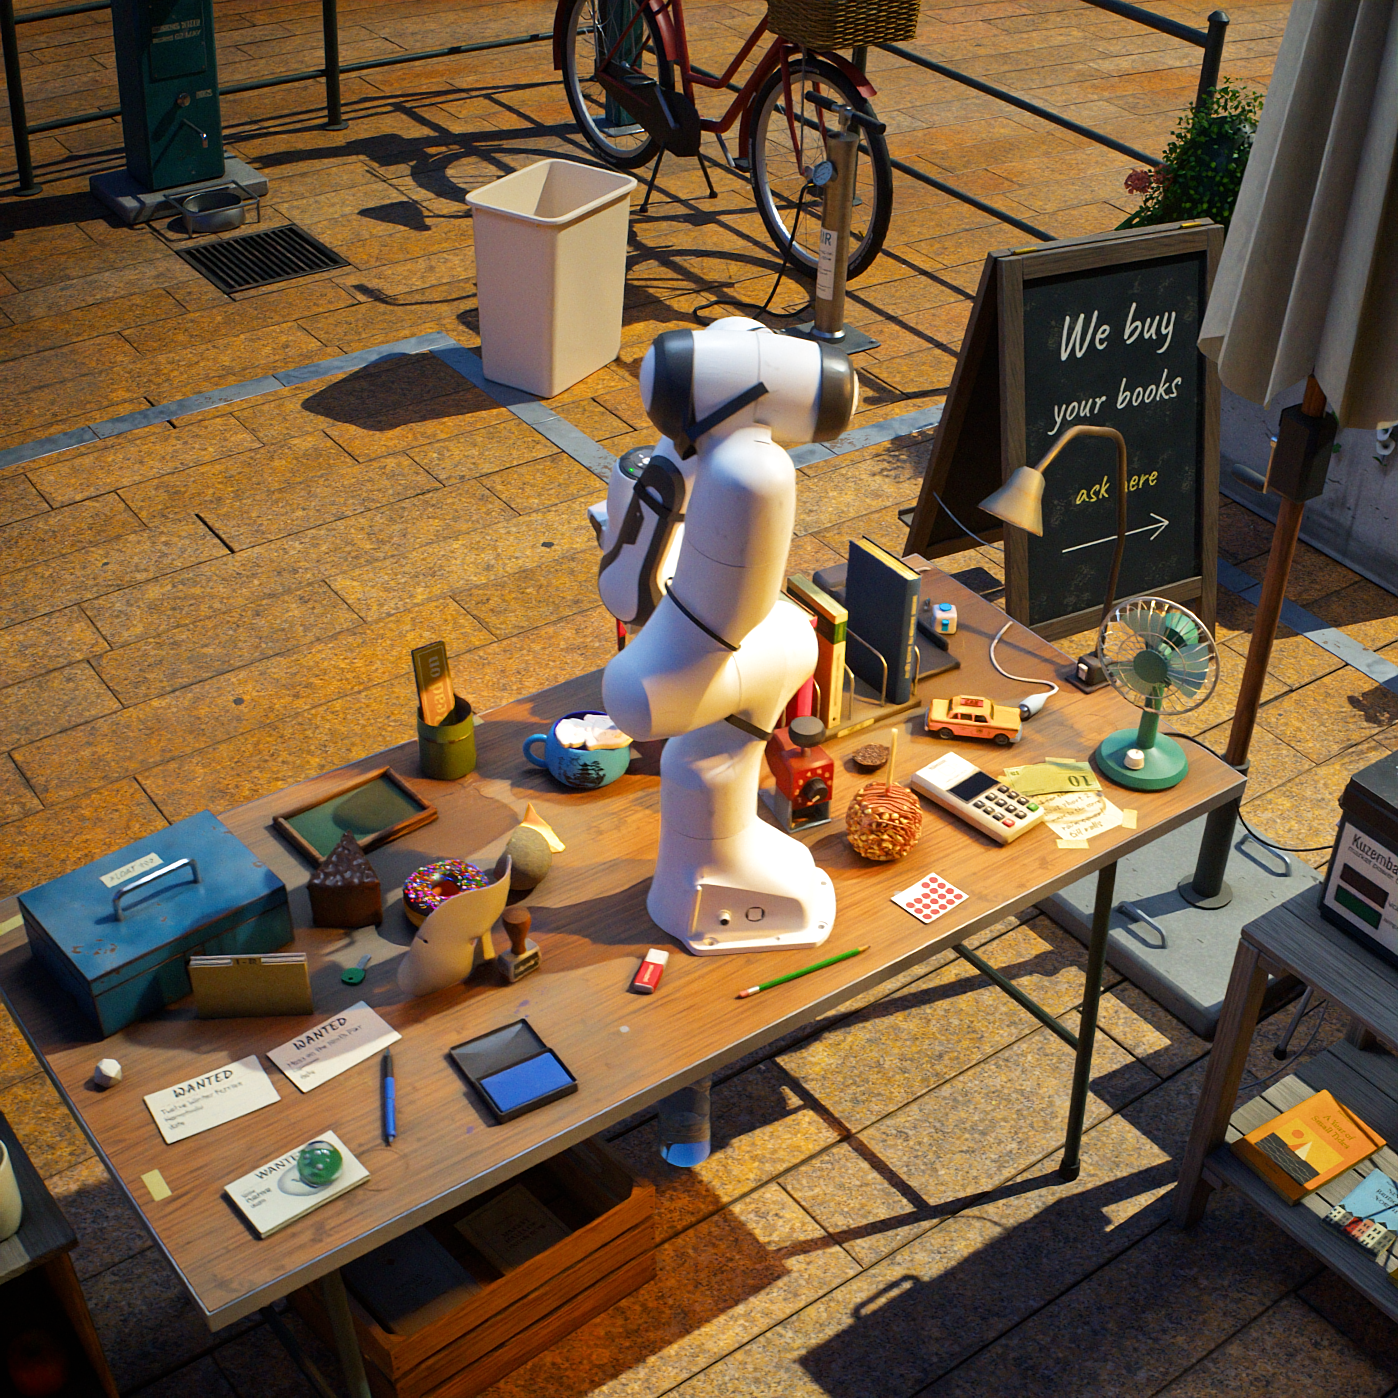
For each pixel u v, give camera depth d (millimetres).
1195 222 3759
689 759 2106
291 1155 1877
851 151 4921
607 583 2175
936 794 2465
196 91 5430
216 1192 1836
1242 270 2734
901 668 2588
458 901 2025
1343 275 2611
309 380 4758
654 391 1836
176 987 2014
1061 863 2423
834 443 4802
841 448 4786
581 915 2230
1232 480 4800
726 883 2180
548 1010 2102
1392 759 2532
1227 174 4557
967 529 4111
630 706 1977
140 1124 1887
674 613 1960
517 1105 1970
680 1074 2060
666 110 5720
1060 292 3595
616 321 4957
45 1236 1897
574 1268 2572
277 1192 1838
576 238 4613
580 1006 2114
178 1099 1919
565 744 2367
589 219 4632
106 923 1982
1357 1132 2898
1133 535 3948
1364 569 4594
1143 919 3375
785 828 2403
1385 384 2716
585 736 2379
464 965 2080
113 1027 1968
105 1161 1847
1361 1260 2720
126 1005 1969
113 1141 1864
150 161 5449
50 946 1970
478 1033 2060
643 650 1978
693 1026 2114
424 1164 1906
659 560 2126
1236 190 4588
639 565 2135
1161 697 2484
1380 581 4571
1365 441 4446
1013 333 3552
